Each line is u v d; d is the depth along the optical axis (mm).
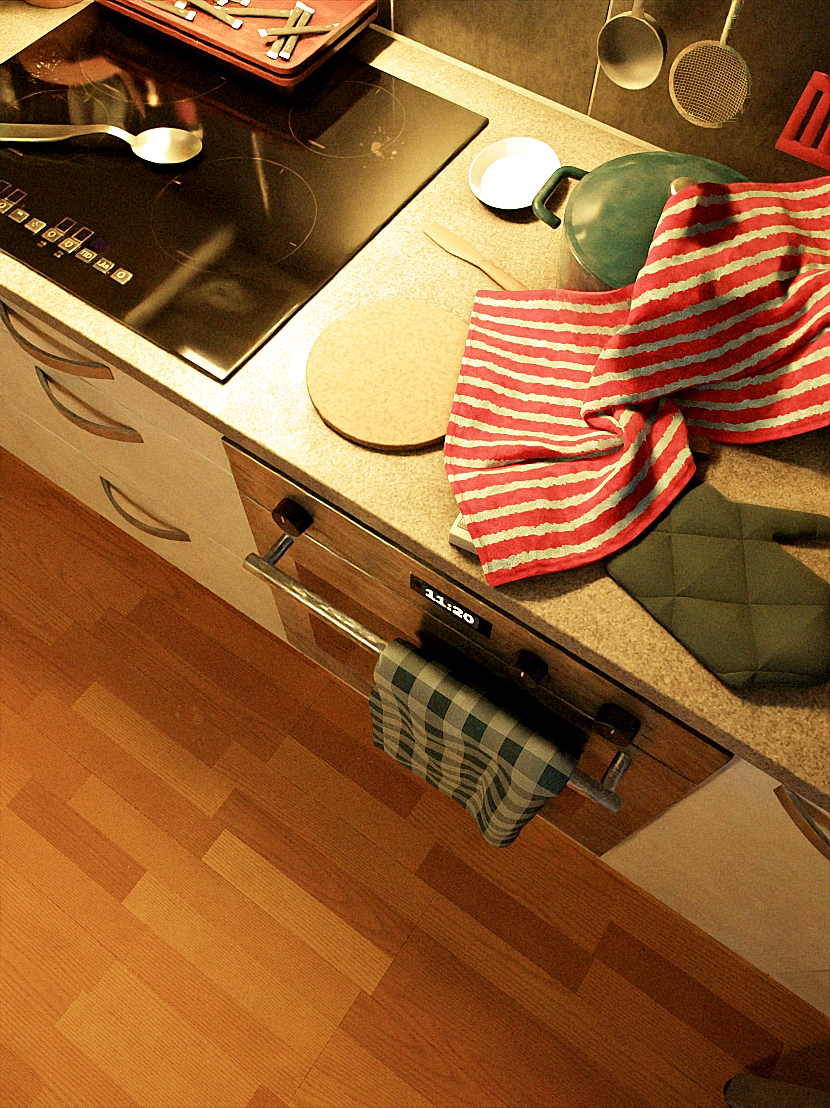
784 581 770
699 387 881
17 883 1503
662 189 851
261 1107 1353
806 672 722
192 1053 1386
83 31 1150
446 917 1482
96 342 910
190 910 1485
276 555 1004
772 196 864
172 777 1590
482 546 772
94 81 1101
